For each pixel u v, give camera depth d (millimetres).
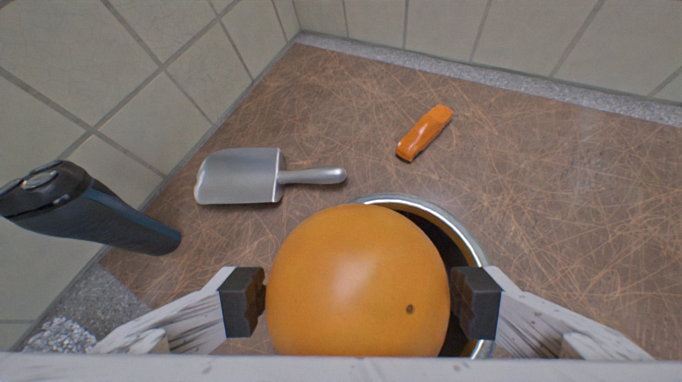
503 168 312
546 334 66
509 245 271
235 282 84
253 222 329
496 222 283
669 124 308
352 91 411
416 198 242
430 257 82
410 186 319
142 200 367
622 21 280
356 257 76
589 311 235
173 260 321
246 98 441
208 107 401
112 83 288
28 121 244
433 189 313
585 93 346
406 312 74
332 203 324
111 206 240
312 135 381
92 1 251
